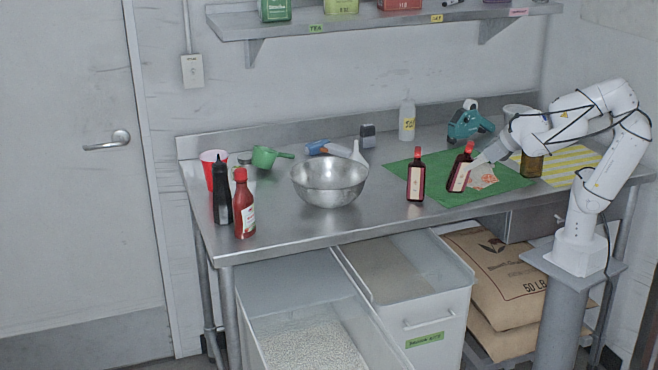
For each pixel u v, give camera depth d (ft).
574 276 5.710
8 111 6.649
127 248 7.781
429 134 8.070
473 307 7.988
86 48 6.662
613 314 8.110
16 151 6.848
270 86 7.498
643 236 7.416
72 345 8.072
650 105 7.007
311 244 5.802
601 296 8.279
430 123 8.374
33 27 6.399
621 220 7.384
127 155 7.297
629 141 4.925
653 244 7.285
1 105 6.600
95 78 6.821
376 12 6.855
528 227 6.763
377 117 8.063
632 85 7.210
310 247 5.812
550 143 5.183
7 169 6.893
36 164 6.981
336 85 7.785
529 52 8.556
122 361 8.432
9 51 6.413
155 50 6.873
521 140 5.445
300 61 7.497
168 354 8.638
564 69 8.273
